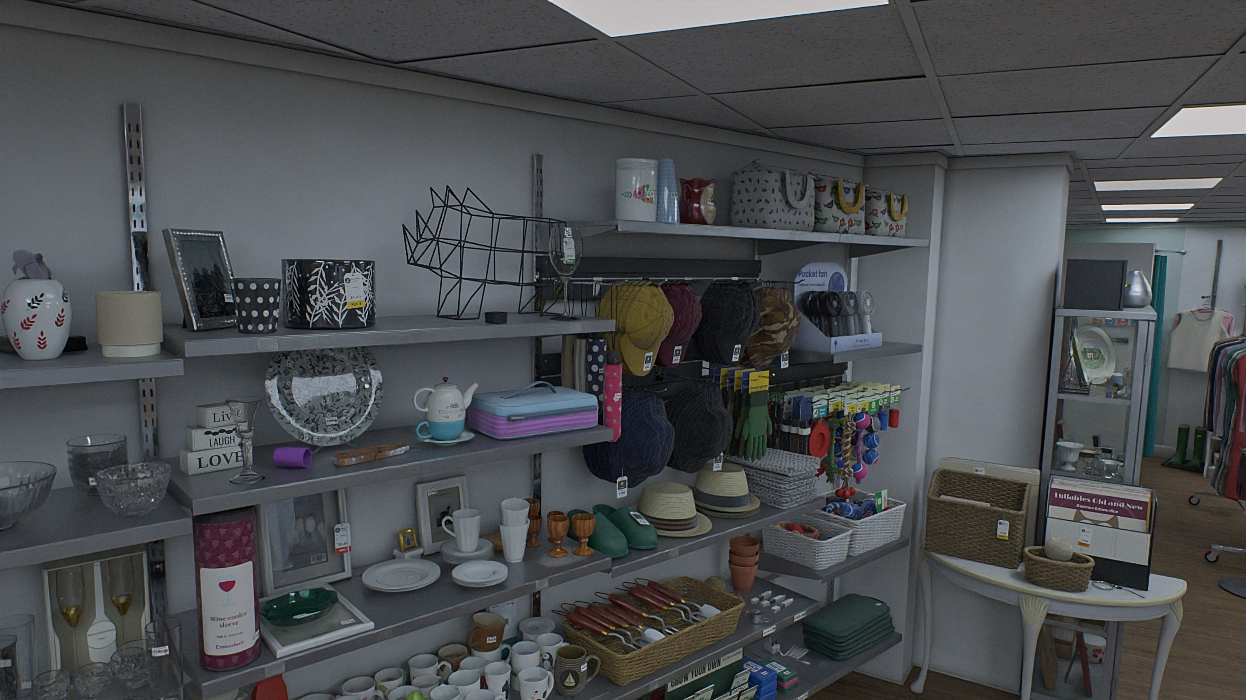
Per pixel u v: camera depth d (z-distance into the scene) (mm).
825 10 1427
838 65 1837
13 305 1260
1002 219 3240
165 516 1392
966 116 2444
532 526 2131
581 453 2450
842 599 3280
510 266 2205
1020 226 3206
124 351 1356
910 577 3419
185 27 1606
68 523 1346
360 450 1704
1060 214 3135
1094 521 2909
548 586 1951
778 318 2594
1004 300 3264
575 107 2282
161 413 1662
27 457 1515
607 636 2351
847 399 2908
